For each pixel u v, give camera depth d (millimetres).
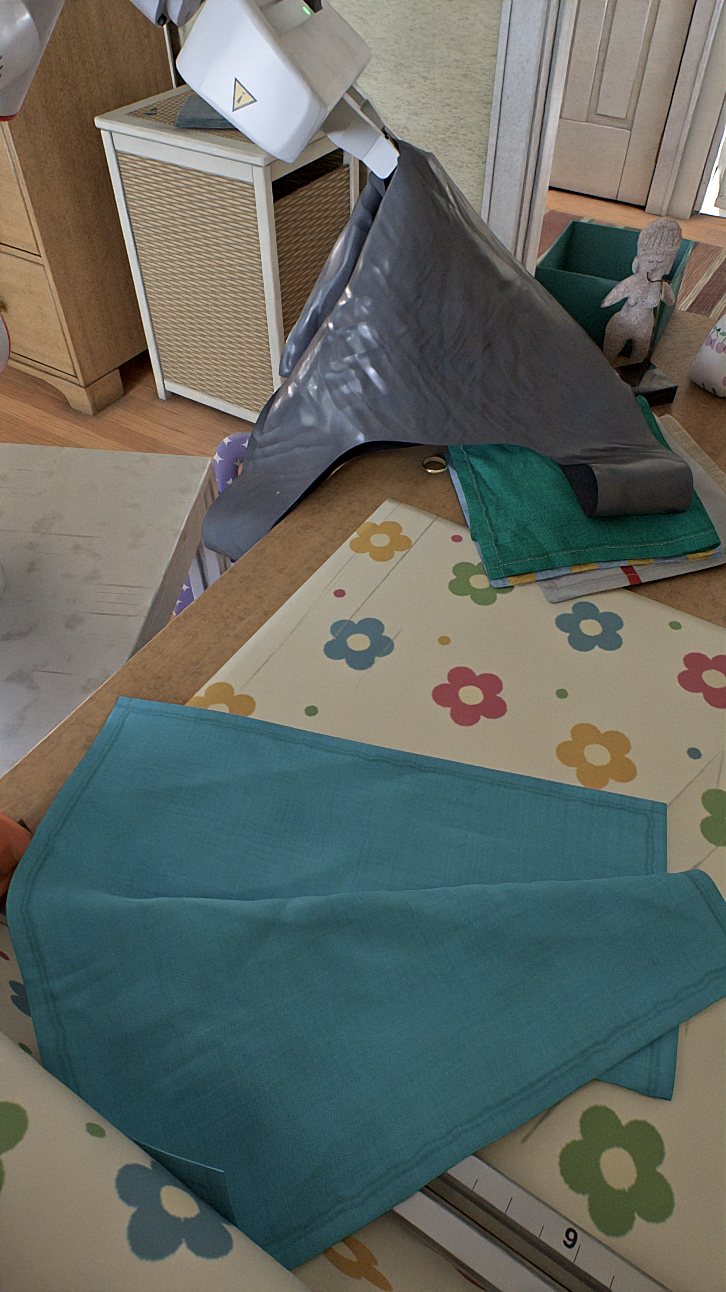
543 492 528
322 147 1565
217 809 387
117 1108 300
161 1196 241
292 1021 307
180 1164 263
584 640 462
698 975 333
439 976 328
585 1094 306
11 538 758
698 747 413
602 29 2597
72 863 350
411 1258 273
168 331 1864
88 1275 219
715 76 2513
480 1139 284
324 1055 299
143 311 1854
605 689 438
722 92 2529
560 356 567
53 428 1941
